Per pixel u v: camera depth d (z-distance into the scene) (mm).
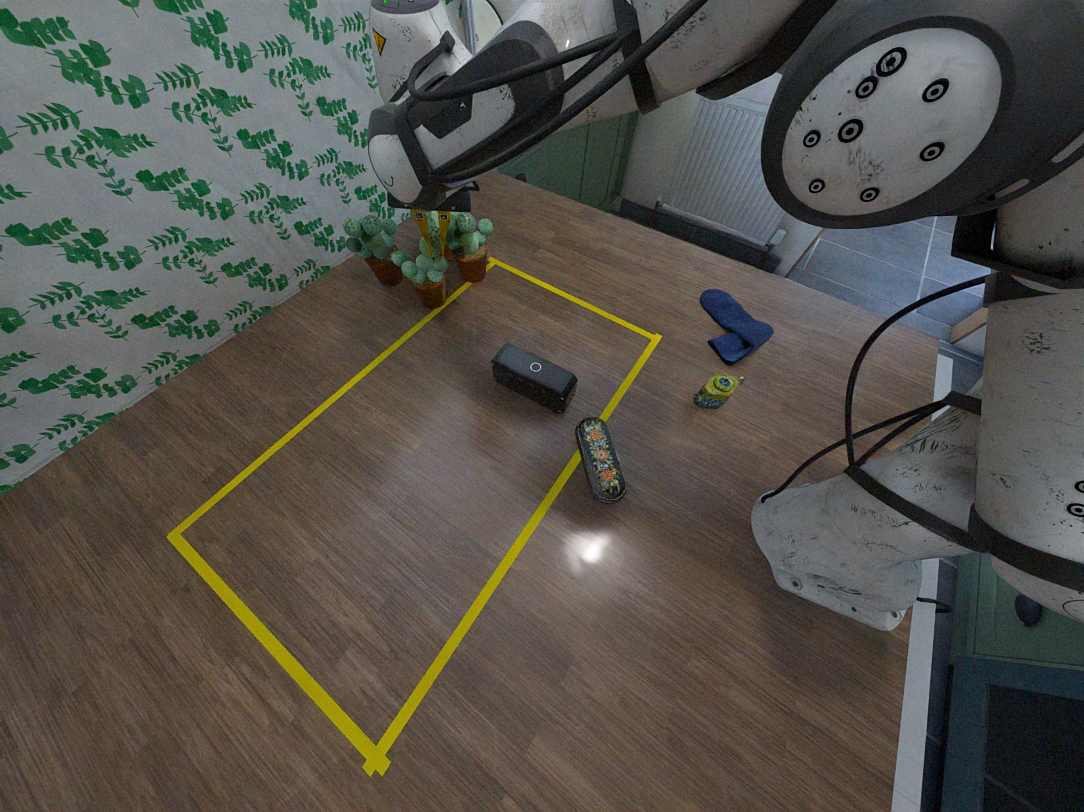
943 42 120
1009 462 236
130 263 567
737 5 180
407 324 771
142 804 392
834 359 722
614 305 802
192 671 455
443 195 381
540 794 398
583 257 890
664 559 526
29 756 412
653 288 831
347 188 799
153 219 564
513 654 465
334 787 400
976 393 313
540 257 889
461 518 556
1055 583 213
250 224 678
